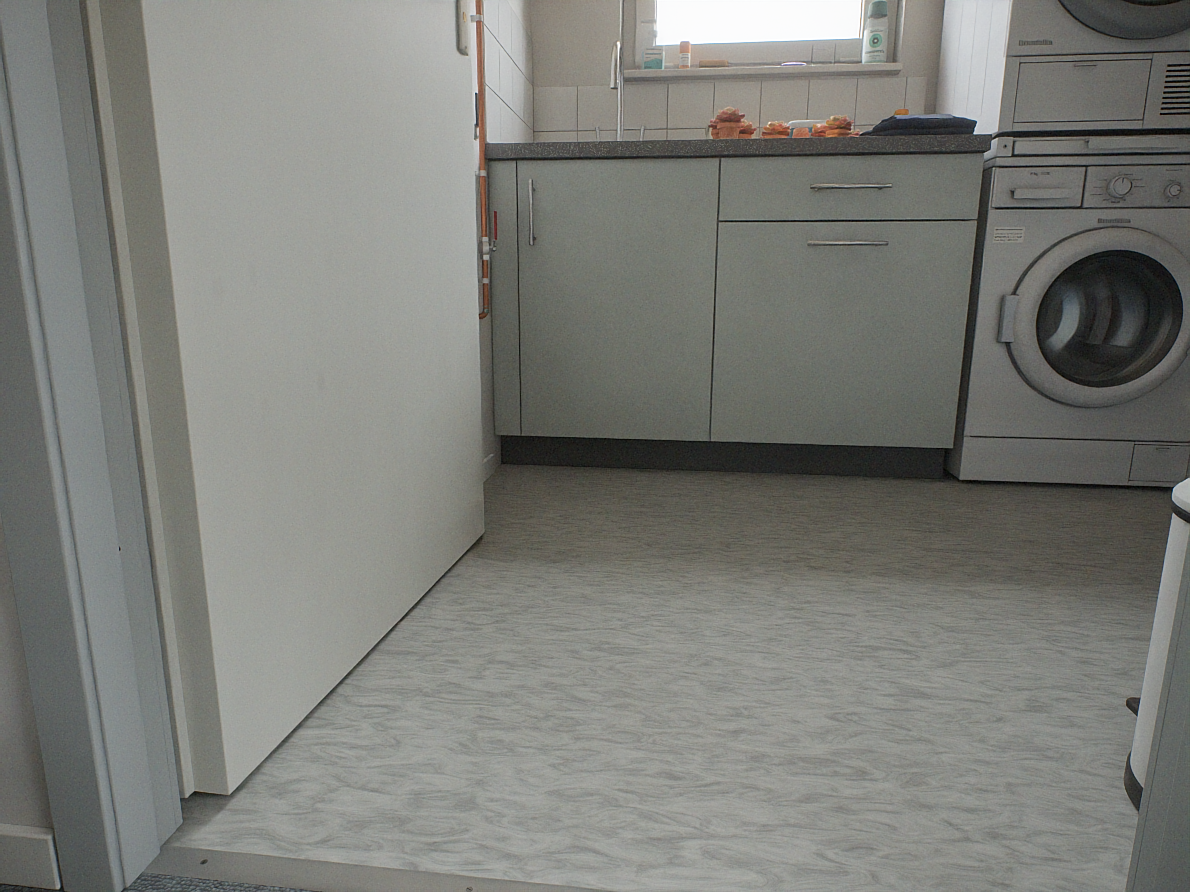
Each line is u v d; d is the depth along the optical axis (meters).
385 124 1.049
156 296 0.657
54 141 0.557
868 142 1.868
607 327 2.065
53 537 0.578
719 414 2.076
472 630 1.156
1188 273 1.823
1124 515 1.772
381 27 1.026
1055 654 1.090
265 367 0.792
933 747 0.865
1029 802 0.773
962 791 0.789
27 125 0.534
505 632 1.150
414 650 1.091
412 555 1.203
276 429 0.816
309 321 0.873
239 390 0.750
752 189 1.945
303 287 0.858
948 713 0.935
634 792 0.785
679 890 0.657
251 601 0.783
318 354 0.896
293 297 0.839
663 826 0.735
